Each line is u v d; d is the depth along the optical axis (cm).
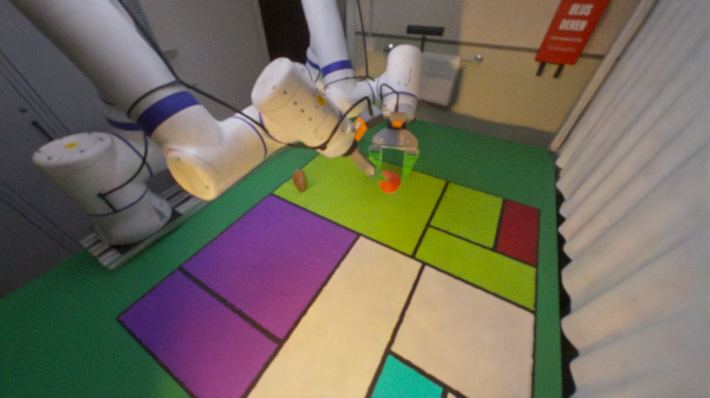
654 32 75.4
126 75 34.9
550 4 119.7
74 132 119.6
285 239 81.0
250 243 79.9
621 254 53.4
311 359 55.9
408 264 73.8
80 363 55.7
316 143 48.5
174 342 58.6
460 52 149.4
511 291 67.3
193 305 65.1
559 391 51.4
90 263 74.9
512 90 147.4
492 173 106.6
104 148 62.4
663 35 69.5
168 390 52.0
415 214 88.9
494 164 111.5
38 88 105.7
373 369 54.4
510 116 155.8
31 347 58.1
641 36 82.8
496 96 153.3
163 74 37.7
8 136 103.3
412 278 70.4
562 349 75.2
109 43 33.9
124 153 67.2
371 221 86.5
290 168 110.3
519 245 78.6
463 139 128.2
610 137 78.1
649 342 39.5
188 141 38.7
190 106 39.3
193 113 39.3
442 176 105.3
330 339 58.9
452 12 140.2
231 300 66.1
